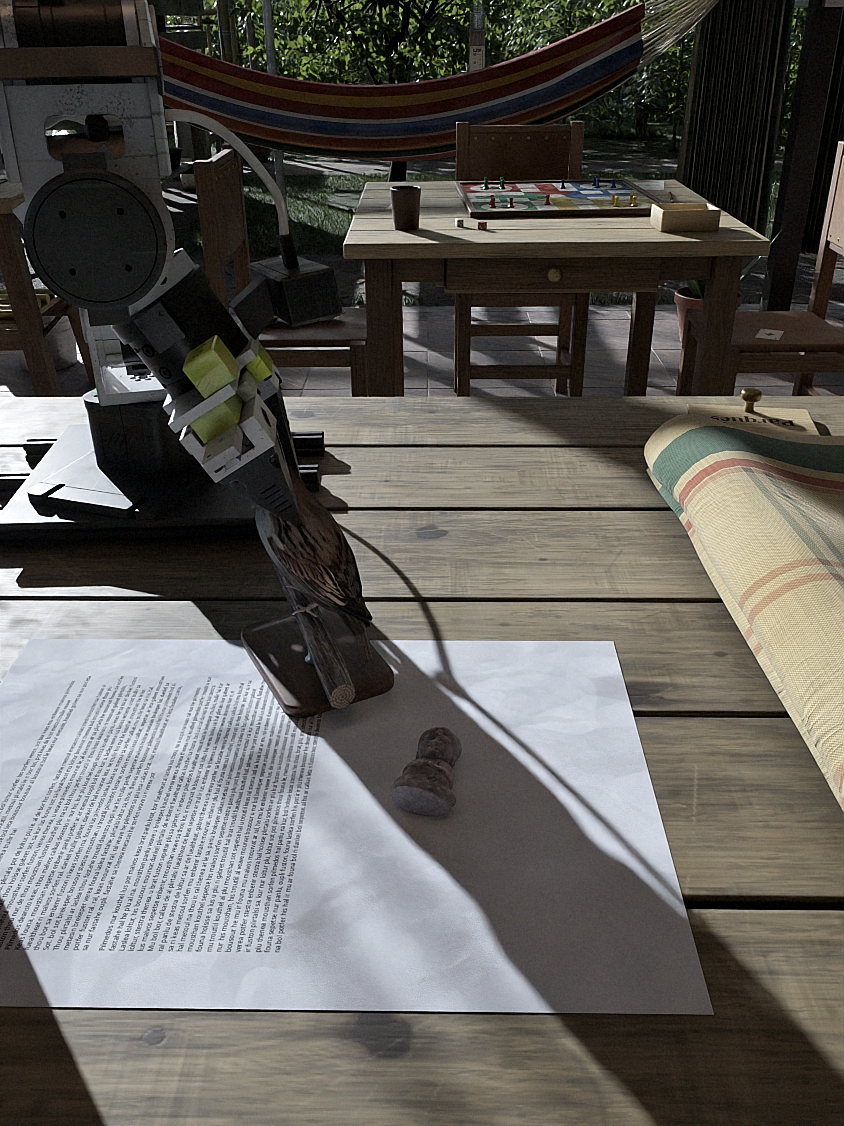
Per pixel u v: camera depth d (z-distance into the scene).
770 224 6.225
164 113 0.479
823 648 0.583
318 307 0.521
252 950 0.463
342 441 1.025
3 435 1.047
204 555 0.808
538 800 0.551
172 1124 0.391
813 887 0.494
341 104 3.870
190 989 0.445
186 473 0.866
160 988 0.445
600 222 2.227
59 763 0.581
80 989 0.445
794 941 0.466
